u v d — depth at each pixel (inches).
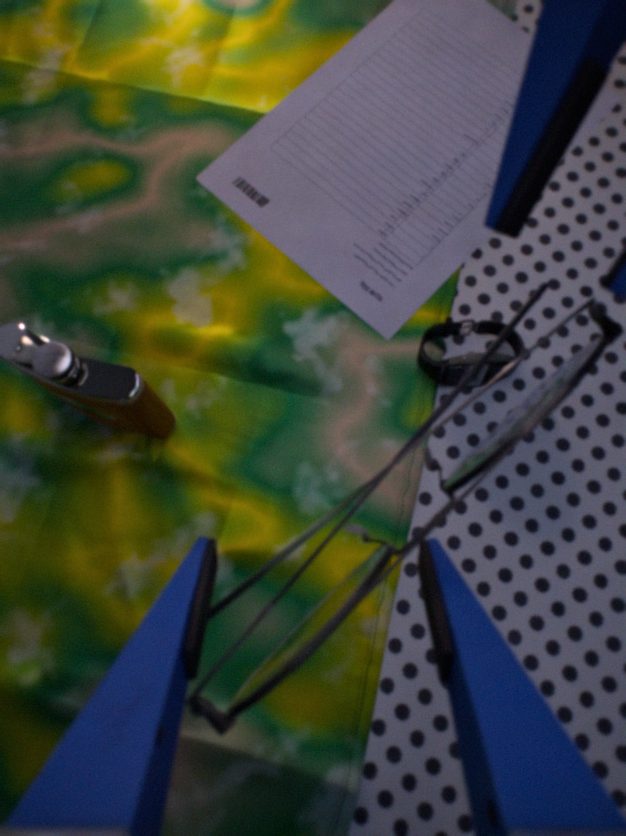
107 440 17.87
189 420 18.13
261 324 18.95
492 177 20.26
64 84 21.56
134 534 17.23
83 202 20.24
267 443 17.90
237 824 15.25
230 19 22.25
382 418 18.05
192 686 16.11
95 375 14.48
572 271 19.32
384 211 19.96
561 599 16.62
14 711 15.92
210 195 20.25
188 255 19.65
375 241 19.66
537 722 4.09
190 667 4.85
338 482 17.55
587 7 4.21
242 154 20.64
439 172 20.32
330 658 16.26
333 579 16.81
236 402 18.26
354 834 15.18
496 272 19.35
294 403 18.22
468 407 18.14
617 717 15.81
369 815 15.29
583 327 18.79
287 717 15.87
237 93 21.36
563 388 5.22
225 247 19.71
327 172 20.38
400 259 19.47
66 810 3.56
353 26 22.09
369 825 15.23
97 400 14.62
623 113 20.91
